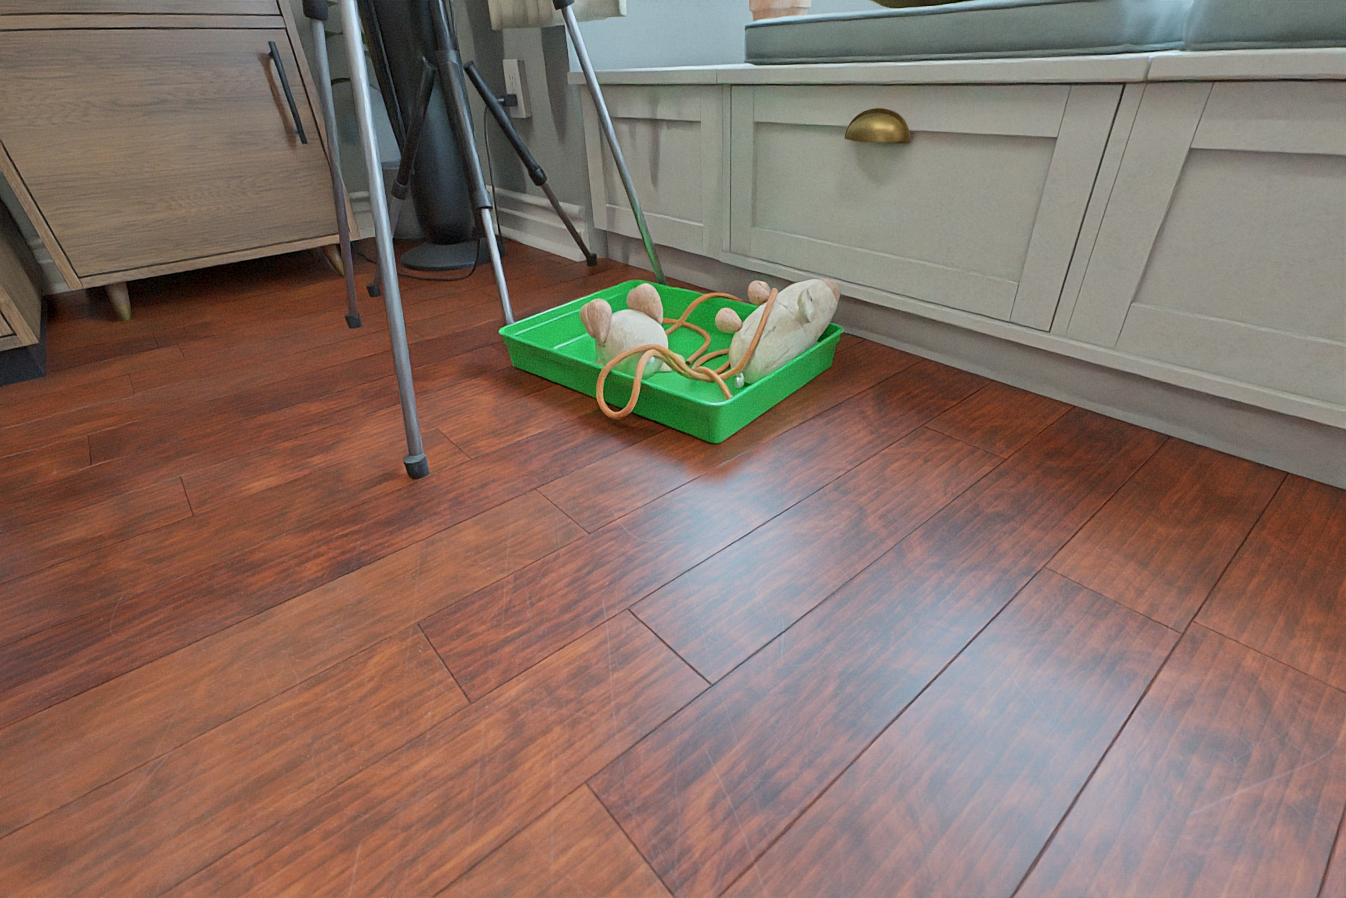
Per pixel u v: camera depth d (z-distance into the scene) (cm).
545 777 41.6
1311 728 42.4
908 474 69.5
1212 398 69.6
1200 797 38.9
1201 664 47.0
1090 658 47.9
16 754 44.7
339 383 95.8
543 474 72.4
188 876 37.4
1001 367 86.7
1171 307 67.7
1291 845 36.4
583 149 137.2
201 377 99.8
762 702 45.9
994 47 71.3
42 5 100.0
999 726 43.4
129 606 56.8
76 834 39.7
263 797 41.2
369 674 49.3
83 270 115.1
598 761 42.5
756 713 45.1
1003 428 77.0
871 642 50.1
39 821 40.5
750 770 41.5
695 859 37.0
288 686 48.6
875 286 94.0
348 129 169.0
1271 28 54.8
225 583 58.8
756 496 67.2
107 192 113.1
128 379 100.2
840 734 43.4
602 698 46.7
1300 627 49.6
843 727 43.9
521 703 46.6
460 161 144.5
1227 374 65.6
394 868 37.2
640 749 43.1
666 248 132.0
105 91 108.1
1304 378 61.2
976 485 67.3
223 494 71.4
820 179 95.0
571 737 44.1
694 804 39.7
